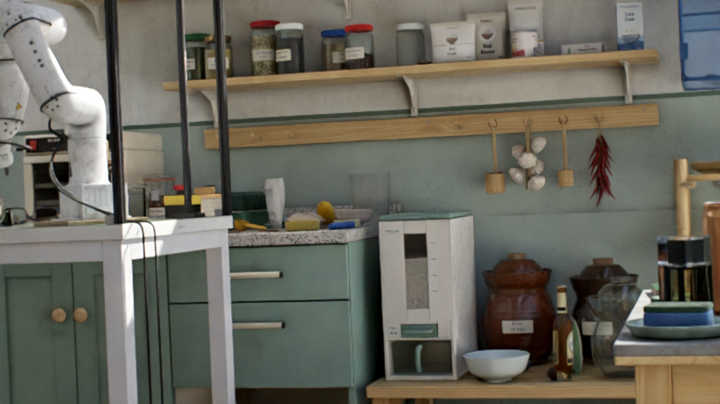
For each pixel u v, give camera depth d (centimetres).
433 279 328.5
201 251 331.9
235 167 391.8
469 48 357.0
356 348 327.0
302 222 326.2
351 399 324.3
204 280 331.8
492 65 350.4
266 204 380.7
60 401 343.0
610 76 362.4
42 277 344.5
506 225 370.6
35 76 262.5
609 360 343.2
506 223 370.6
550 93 366.8
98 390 340.3
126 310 258.6
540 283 348.9
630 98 360.3
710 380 151.7
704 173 329.6
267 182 358.2
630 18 348.7
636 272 361.4
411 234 363.3
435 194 375.9
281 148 387.9
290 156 387.2
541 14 362.6
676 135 358.0
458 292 333.8
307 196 386.0
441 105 375.0
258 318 328.2
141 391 337.5
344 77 361.3
